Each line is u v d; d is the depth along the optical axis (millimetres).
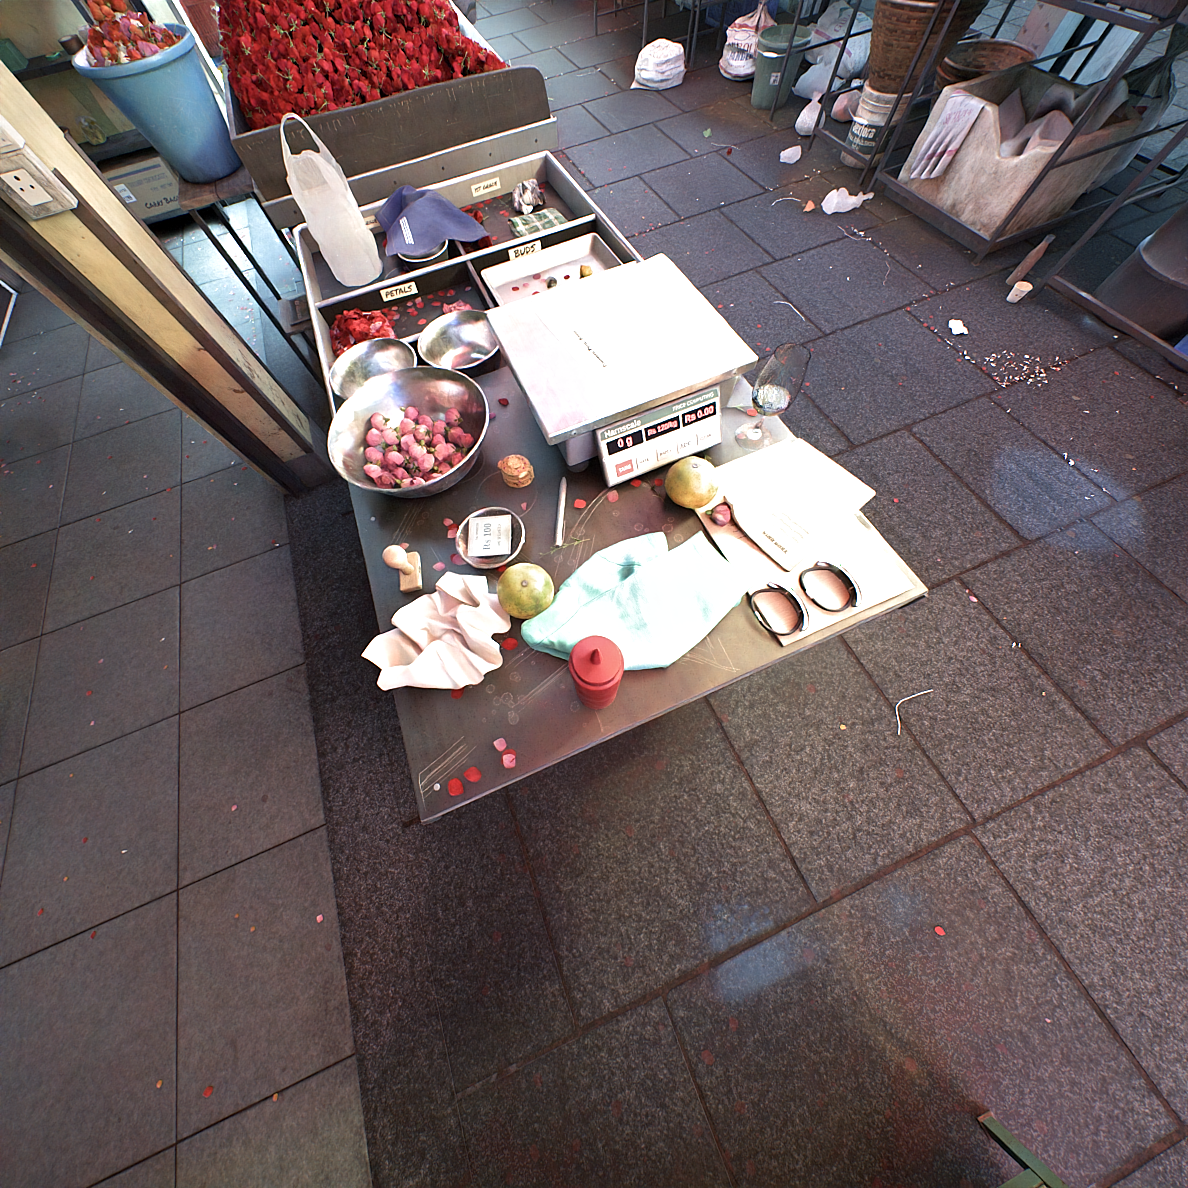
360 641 1509
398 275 1061
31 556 1788
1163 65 1905
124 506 1867
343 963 1129
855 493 623
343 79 1170
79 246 985
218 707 1449
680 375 588
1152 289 1714
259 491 1843
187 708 1457
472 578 578
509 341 647
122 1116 1034
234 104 1299
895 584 563
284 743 1381
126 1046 1089
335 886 1201
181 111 1203
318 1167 973
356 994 1096
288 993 1110
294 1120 1008
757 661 539
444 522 664
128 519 1833
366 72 1202
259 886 1217
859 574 572
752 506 622
